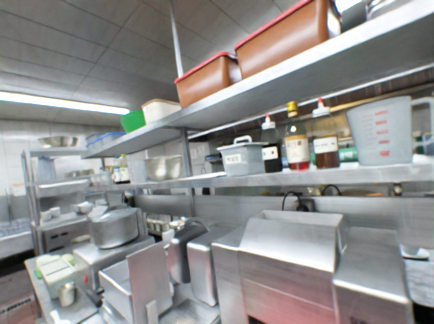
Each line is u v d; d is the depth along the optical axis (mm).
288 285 412
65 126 3661
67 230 3006
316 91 810
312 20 549
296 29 580
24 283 2660
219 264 542
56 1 1224
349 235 491
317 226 424
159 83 2531
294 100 901
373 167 441
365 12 1693
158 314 671
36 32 1447
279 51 623
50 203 3337
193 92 883
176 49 1113
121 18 1420
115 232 994
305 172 539
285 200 775
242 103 843
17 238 2577
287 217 561
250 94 742
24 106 2694
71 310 890
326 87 776
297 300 403
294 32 585
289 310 417
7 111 2787
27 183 1776
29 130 3283
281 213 574
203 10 1445
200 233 857
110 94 2670
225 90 689
